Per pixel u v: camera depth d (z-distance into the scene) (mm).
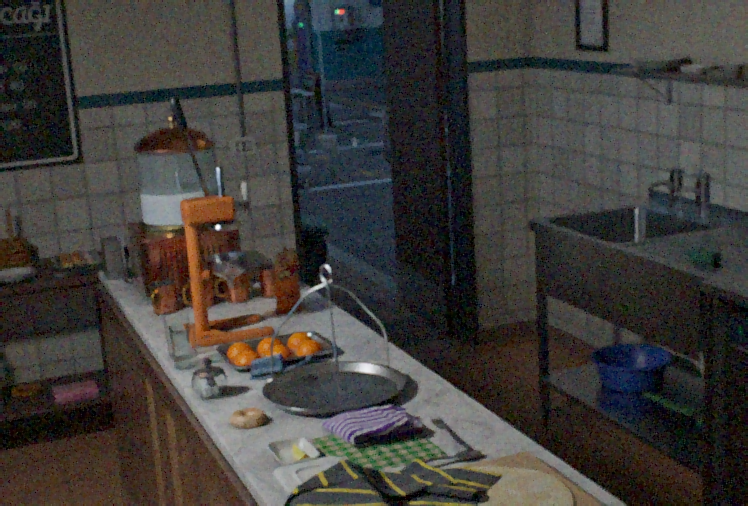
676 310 3941
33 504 4464
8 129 4958
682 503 4158
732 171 4512
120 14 5048
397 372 2900
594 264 4398
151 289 3627
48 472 4760
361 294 7217
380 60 21509
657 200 4981
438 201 6107
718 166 4588
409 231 6668
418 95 6210
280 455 2469
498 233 5996
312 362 2998
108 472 4725
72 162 5089
